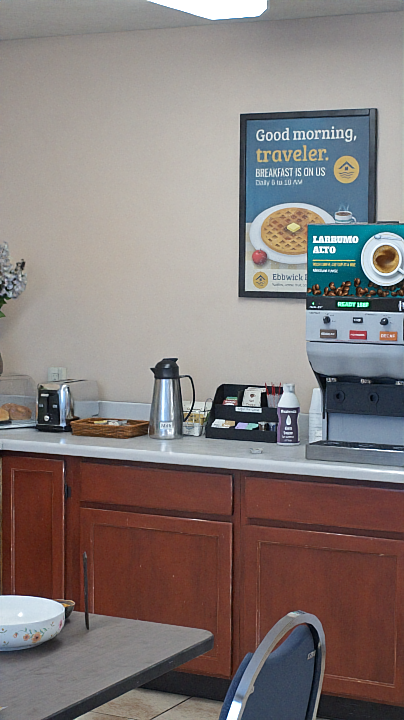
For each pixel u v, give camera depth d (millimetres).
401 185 5503
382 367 5068
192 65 5880
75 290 6204
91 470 5528
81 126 6140
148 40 5967
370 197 5541
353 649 5082
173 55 5918
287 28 5679
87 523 5551
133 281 6069
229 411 5779
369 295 5036
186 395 5986
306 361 5728
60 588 5627
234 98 5803
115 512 5491
